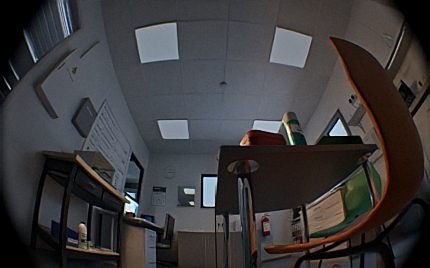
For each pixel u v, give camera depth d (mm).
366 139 1403
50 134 860
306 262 756
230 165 461
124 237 1489
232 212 995
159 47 1862
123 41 1677
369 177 433
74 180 763
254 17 1565
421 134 340
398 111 126
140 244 1475
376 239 110
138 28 1560
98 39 1373
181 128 3232
